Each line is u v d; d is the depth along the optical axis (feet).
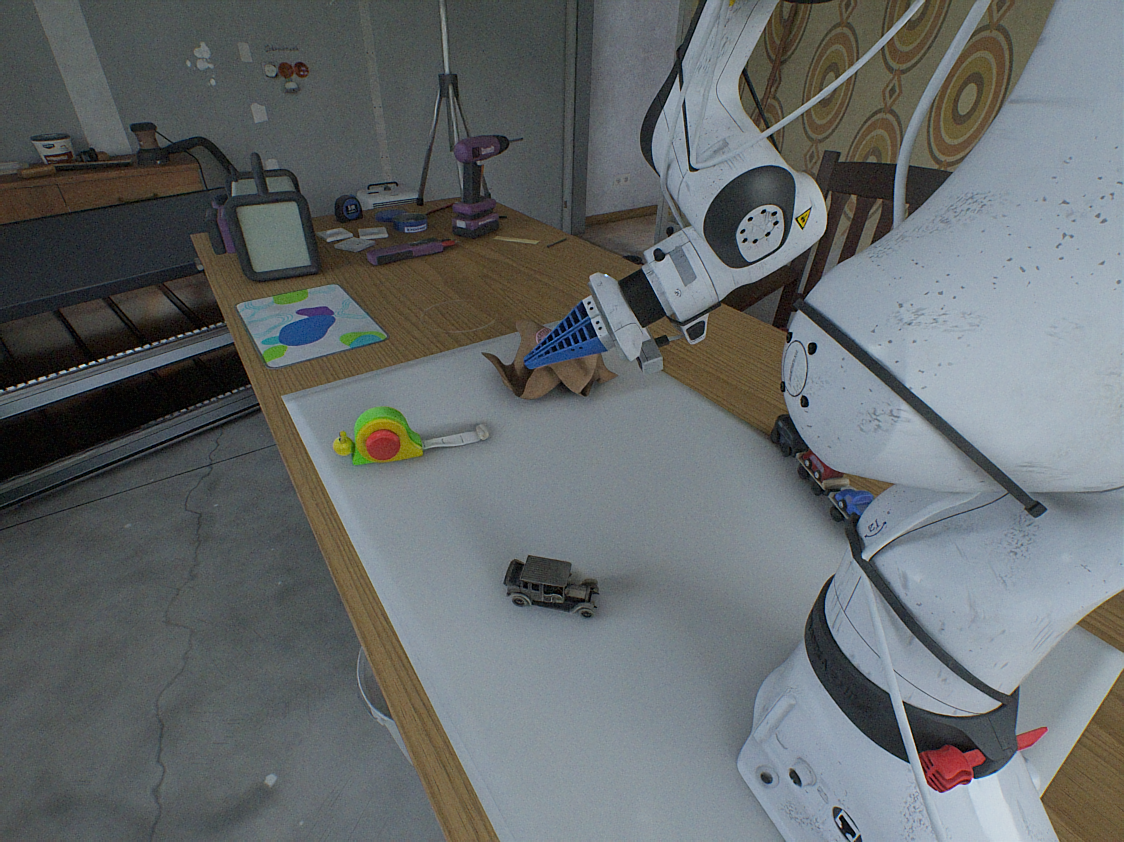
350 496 2.178
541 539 2.009
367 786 3.585
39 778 3.566
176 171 7.718
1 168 7.277
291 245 3.963
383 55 9.593
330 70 9.274
